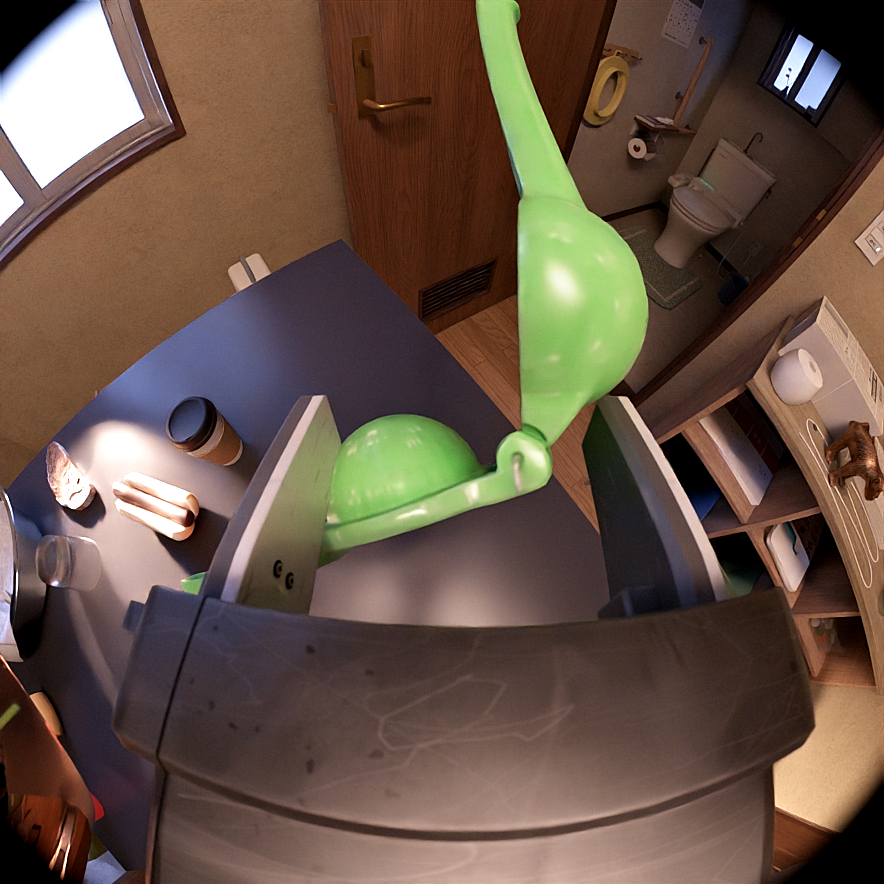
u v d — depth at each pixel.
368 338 0.493
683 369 0.978
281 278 0.534
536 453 0.082
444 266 1.080
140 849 0.192
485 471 0.104
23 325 0.479
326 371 0.473
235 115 0.492
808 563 0.568
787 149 0.876
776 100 0.705
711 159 1.274
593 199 1.547
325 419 0.092
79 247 0.480
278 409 0.452
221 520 0.399
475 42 0.424
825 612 0.441
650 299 1.597
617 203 1.698
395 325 0.502
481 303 1.426
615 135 1.137
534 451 0.082
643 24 0.549
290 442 0.076
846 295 0.385
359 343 0.490
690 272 1.707
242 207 0.713
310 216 0.868
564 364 0.071
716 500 0.856
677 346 1.497
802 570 0.570
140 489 0.371
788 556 0.594
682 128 1.166
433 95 0.521
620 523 0.071
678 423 0.738
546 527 0.411
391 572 0.389
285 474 0.069
